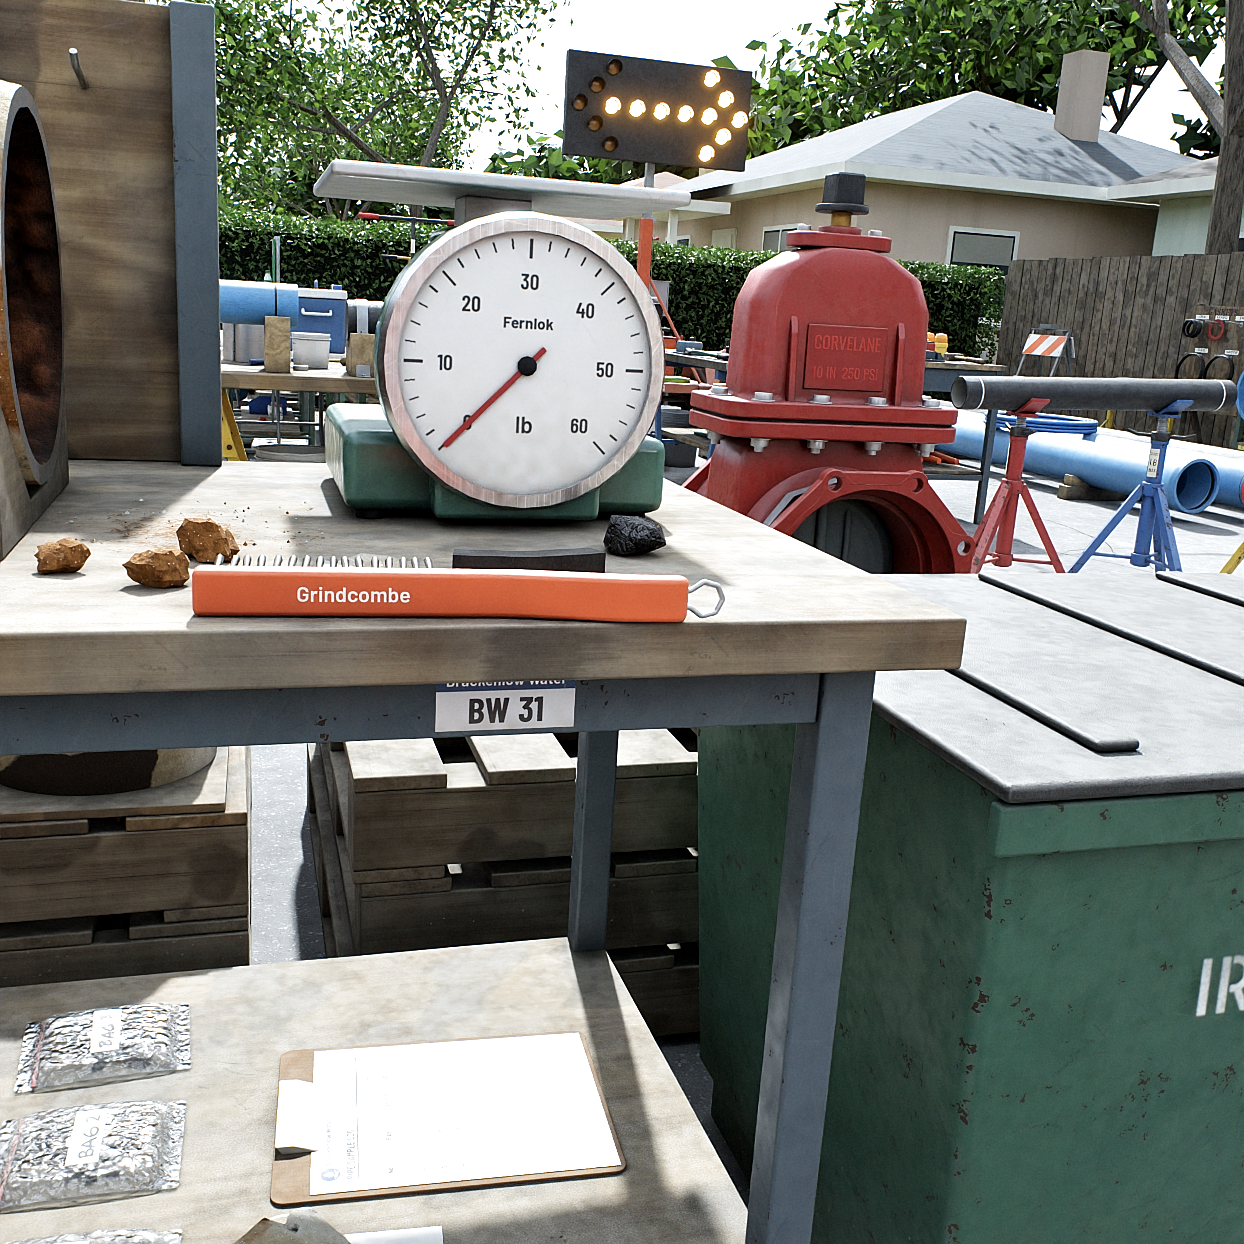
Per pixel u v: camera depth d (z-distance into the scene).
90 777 1.503
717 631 0.773
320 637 0.703
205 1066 1.250
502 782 1.638
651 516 1.146
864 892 1.117
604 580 0.744
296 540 0.938
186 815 1.499
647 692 0.819
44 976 1.488
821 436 1.926
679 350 7.147
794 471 1.972
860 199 1.937
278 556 0.749
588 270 0.993
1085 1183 1.047
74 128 1.198
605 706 0.813
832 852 0.887
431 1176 1.108
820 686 0.856
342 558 0.756
